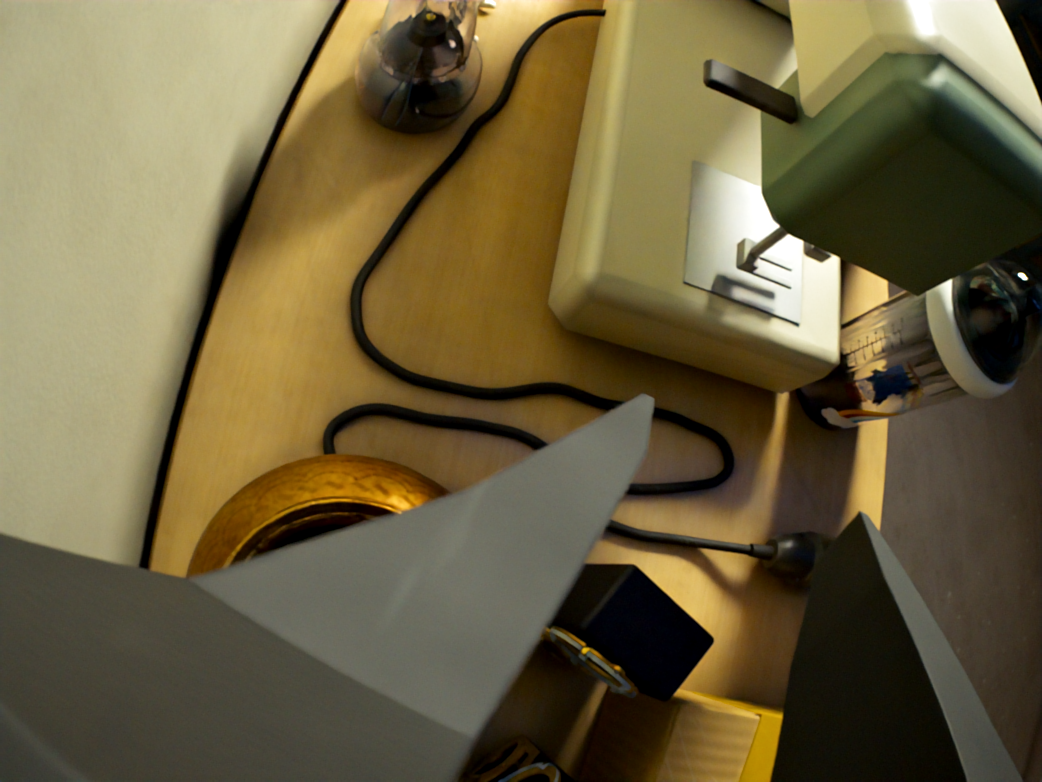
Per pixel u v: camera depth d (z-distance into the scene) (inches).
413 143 16.27
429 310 15.59
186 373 15.01
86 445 9.66
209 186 12.76
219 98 11.33
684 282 13.79
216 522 10.71
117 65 6.76
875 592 2.65
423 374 15.29
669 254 13.88
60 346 7.93
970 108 6.20
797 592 16.49
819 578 3.27
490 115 16.68
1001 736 55.19
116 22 6.15
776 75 15.94
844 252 9.71
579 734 14.60
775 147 9.46
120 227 8.95
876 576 2.70
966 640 55.38
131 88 7.49
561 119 17.38
